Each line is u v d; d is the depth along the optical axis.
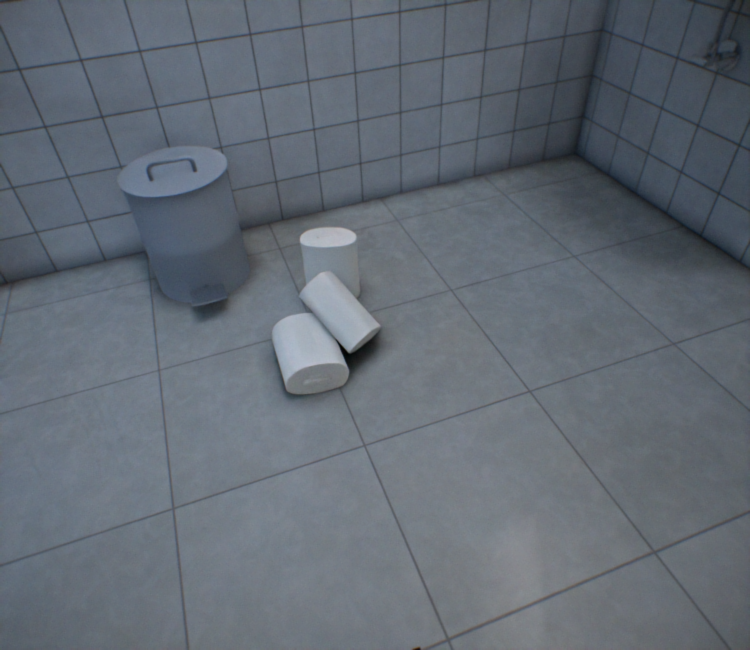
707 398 0.910
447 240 1.291
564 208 1.367
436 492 0.809
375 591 0.709
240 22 1.087
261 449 0.881
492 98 1.381
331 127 1.286
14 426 0.943
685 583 0.697
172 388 0.989
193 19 1.057
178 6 1.036
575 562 0.723
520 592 0.699
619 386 0.939
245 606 0.704
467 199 1.424
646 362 0.976
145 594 0.721
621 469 0.821
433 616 0.683
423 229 1.331
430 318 1.092
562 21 1.316
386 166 1.400
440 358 1.009
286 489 0.825
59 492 0.842
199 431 0.914
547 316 1.078
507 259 1.223
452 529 0.765
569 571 0.715
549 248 1.246
